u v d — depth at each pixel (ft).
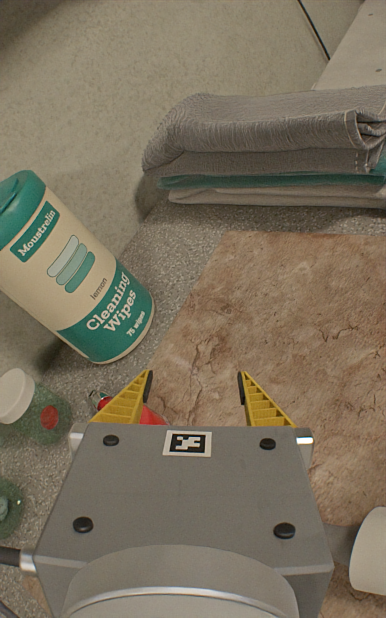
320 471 0.970
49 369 1.780
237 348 1.324
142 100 2.014
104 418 0.697
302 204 1.541
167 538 0.382
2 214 1.156
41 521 1.316
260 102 1.612
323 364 1.138
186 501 0.435
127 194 2.033
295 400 1.120
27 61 1.566
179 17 2.091
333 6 3.275
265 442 0.532
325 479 0.951
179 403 1.316
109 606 0.274
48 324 1.435
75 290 1.355
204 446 0.533
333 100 1.350
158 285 1.716
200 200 1.879
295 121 1.209
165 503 0.431
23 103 1.595
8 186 1.238
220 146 1.476
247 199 1.700
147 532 0.389
